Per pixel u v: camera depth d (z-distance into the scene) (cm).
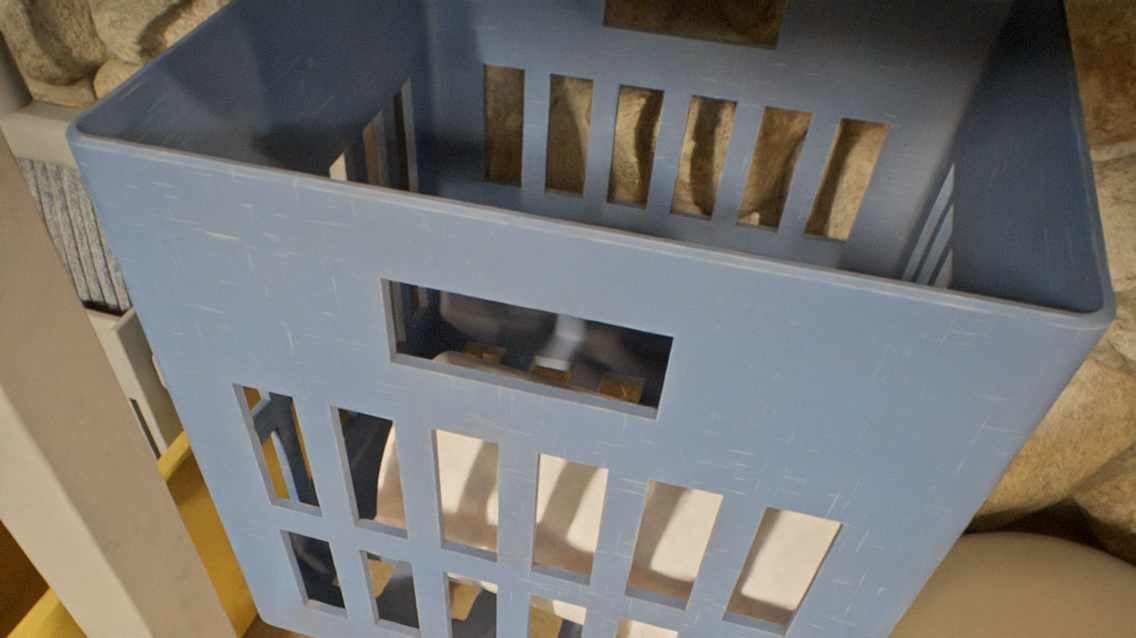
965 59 43.6
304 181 25.4
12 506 37.8
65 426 34.4
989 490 27.0
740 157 50.7
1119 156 54.4
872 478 27.6
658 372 62.6
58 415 33.9
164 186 27.0
